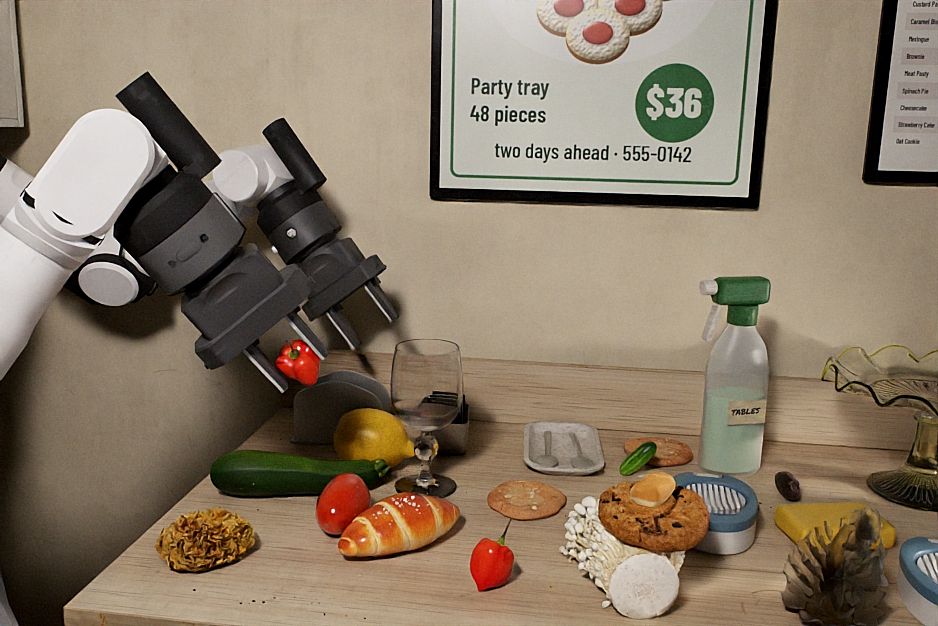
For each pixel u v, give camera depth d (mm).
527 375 1206
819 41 1104
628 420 1197
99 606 744
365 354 1236
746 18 1097
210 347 755
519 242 1213
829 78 1111
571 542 826
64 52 1256
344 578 798
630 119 1143
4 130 1294
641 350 1218
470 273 1232
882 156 1106
